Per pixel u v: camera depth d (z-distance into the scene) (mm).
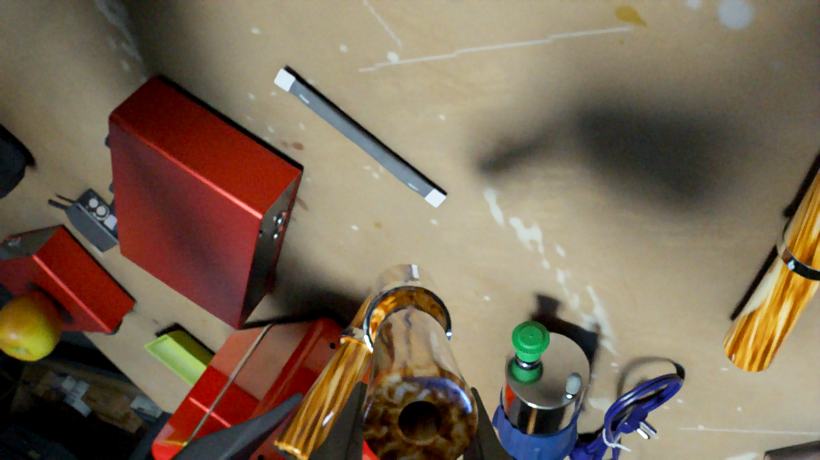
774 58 266
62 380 3523
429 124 357
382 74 343
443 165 376
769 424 447
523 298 439
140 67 405
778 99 279
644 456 536
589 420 524
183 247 453
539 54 303
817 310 357
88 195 543
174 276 492
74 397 3411
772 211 321
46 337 630
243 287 462
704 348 413
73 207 541
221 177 388
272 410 409
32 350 625
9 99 493
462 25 306
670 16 269
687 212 340
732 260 353
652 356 437
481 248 417
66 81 445
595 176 344
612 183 344
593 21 282
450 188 388
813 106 275
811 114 278
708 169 317
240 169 396
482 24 302
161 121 386
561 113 323
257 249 430
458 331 495
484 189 379
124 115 377
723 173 316
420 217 416
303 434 411
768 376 411
